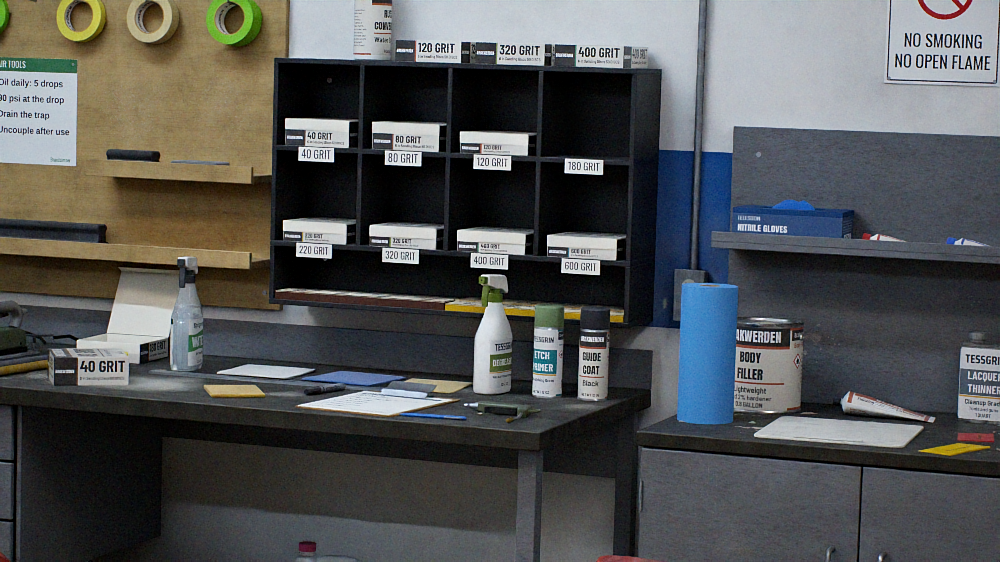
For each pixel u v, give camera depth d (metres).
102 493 5.784
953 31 5.366
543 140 5.536
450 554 5.874
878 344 5.444
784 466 4.912
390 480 5.916
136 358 5.838
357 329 5.885
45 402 5.357
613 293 5.677
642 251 5.548
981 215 5.344
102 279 6.129
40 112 6.157
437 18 5.790
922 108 5.405
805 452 4.893
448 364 5.807
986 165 5.333
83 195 6.132
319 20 5.896
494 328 5.470
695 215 5.581
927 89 5.398
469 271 5.798
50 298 6.210
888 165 5.408
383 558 5.937
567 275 5.713
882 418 5.293
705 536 4.980
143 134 6.061
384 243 5.679
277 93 5.745
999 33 5.332
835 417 5.288
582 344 5.432
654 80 5.557
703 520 4.979
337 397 5.333
